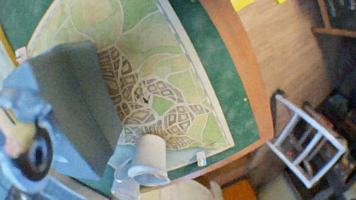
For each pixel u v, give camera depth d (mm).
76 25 151
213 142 302
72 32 155
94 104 163
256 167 1602
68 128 111
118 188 244
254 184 2049
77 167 135
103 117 186
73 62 121
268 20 667
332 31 451
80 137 128
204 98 238
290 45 753
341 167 495
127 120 252
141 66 200
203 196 1197
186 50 193
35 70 69
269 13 640
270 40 742
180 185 990
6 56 114
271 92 966
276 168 1820
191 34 181
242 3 610
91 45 164
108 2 142
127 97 226
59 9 127
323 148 788
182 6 158
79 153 121
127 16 159
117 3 146
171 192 817
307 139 1008
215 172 1524
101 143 171
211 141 299
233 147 321
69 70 117
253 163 1542
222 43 189
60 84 104
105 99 200
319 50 754
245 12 649
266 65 840
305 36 701
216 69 211
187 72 211
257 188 2212
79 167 135
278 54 795
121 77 207
